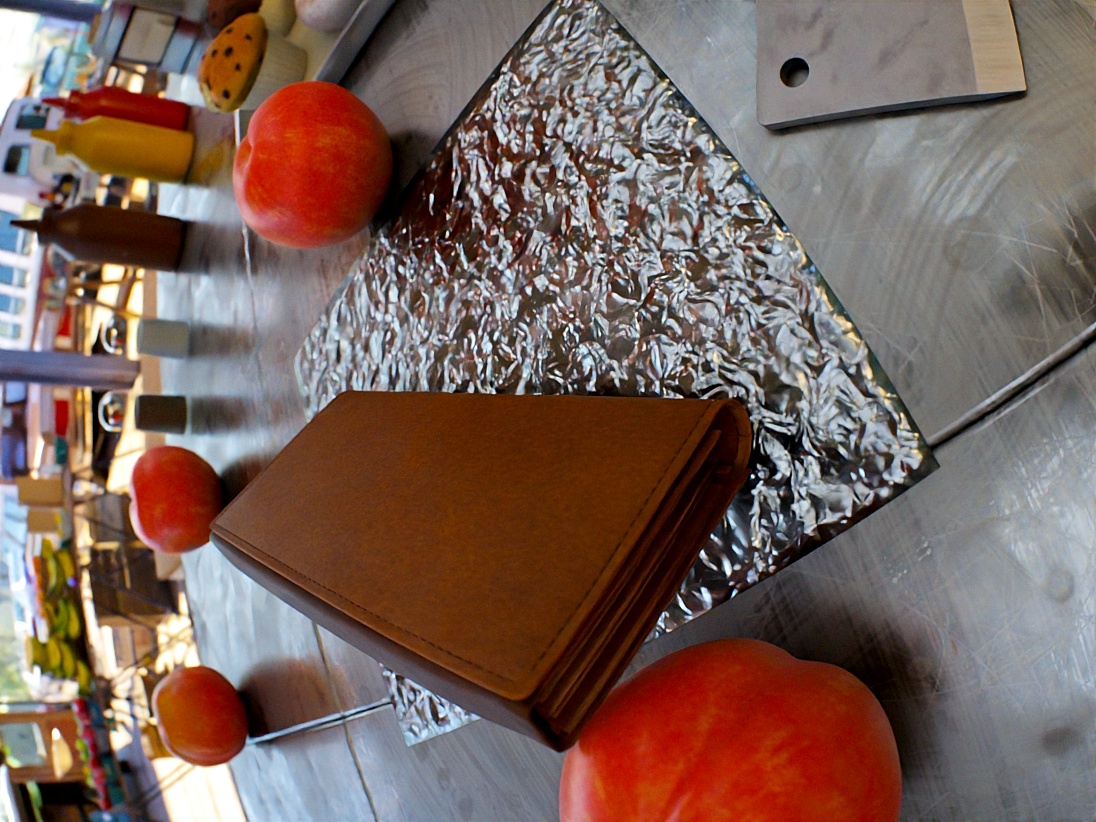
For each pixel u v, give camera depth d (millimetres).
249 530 241
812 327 175
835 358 170
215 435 501
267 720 423
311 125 277
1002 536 134
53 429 4947
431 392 269
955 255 147
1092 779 103
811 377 175
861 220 166
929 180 152
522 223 259
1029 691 122
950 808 130
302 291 394
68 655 2655
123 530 3907
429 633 152
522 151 262
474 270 277
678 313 207
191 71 744
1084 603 116
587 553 152
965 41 137
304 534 217
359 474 235
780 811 102
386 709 309
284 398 402
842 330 169
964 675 136
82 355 4319
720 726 120
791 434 178
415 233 310
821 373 173
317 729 365
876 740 115
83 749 2707
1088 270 121
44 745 5054
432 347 293
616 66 230
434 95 310
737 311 192
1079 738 109
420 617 159
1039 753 116
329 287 368
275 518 239
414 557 180
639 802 116
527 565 158
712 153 200
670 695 130
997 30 131
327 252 374
